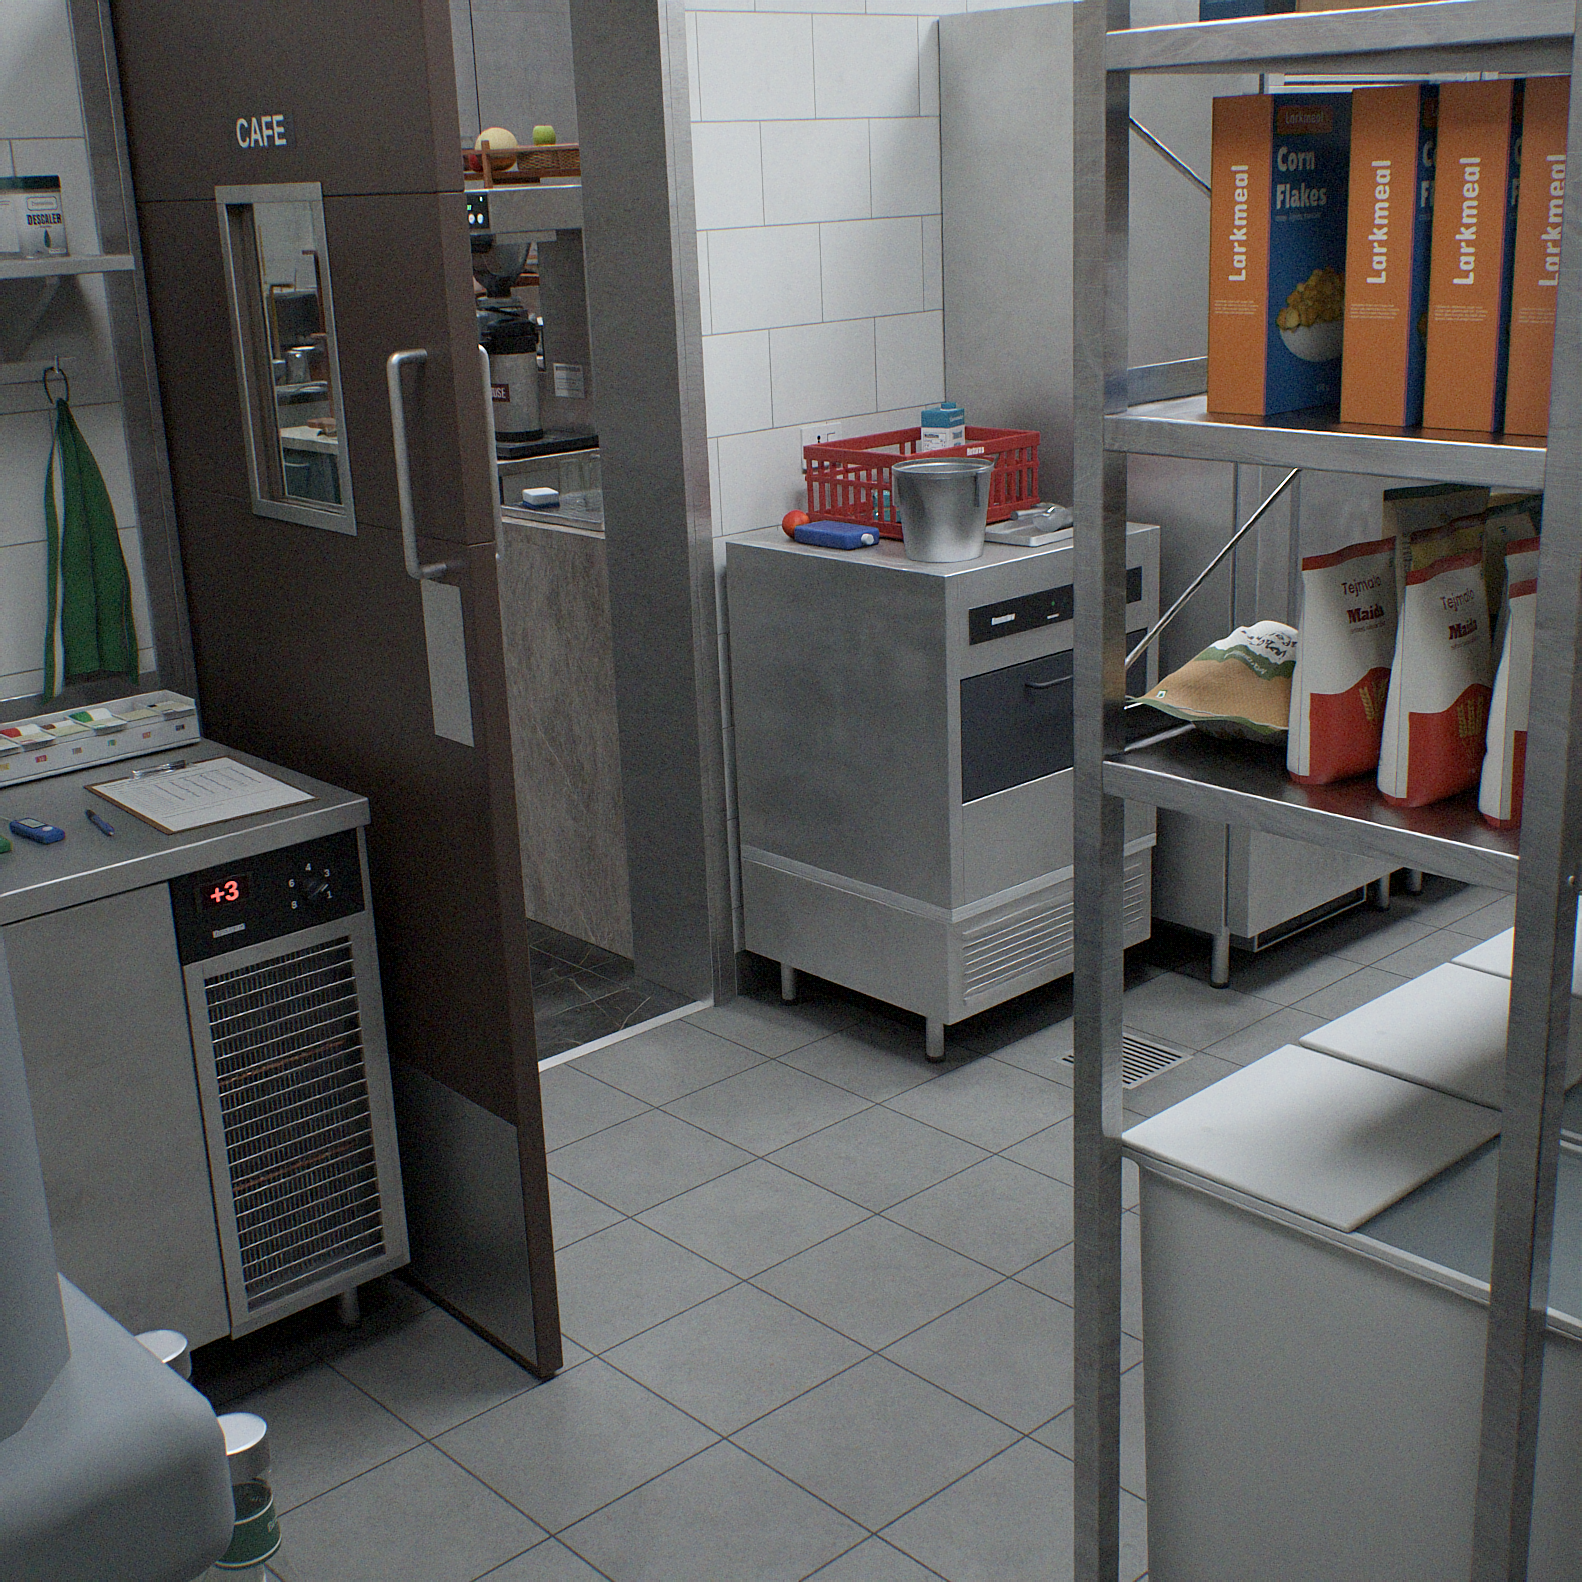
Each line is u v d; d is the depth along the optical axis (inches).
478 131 457.48
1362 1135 85.85
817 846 161.36
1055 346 166.49
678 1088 157.07
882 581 149.07
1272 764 78.32
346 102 104.41
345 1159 121.02
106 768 122.42
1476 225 65.85
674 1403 117.05
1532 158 63.89
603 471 166.36
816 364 166.55
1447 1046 93.89
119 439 128.13
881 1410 115.58
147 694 127.84
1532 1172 69.51
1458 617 72.03
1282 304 73.00
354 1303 125.55
